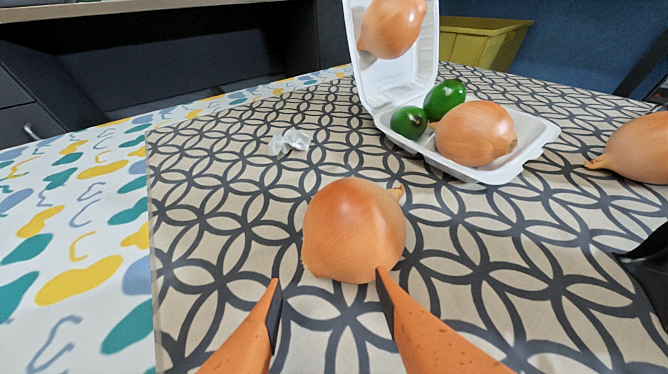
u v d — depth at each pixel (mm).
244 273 180
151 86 1106
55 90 753
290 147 315
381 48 272
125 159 320
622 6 703
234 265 186
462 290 163
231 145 336
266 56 1362
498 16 968
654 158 207
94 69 955
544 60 909
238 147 331
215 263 188
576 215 210
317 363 135
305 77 592
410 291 164
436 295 161
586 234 194
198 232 214
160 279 179
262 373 81
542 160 277
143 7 652
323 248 132
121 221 230
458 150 234
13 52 633
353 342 142
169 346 144
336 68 648
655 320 143
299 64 1299
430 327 78
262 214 228
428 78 374
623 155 227
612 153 237
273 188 258
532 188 241
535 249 186
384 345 140
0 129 616
